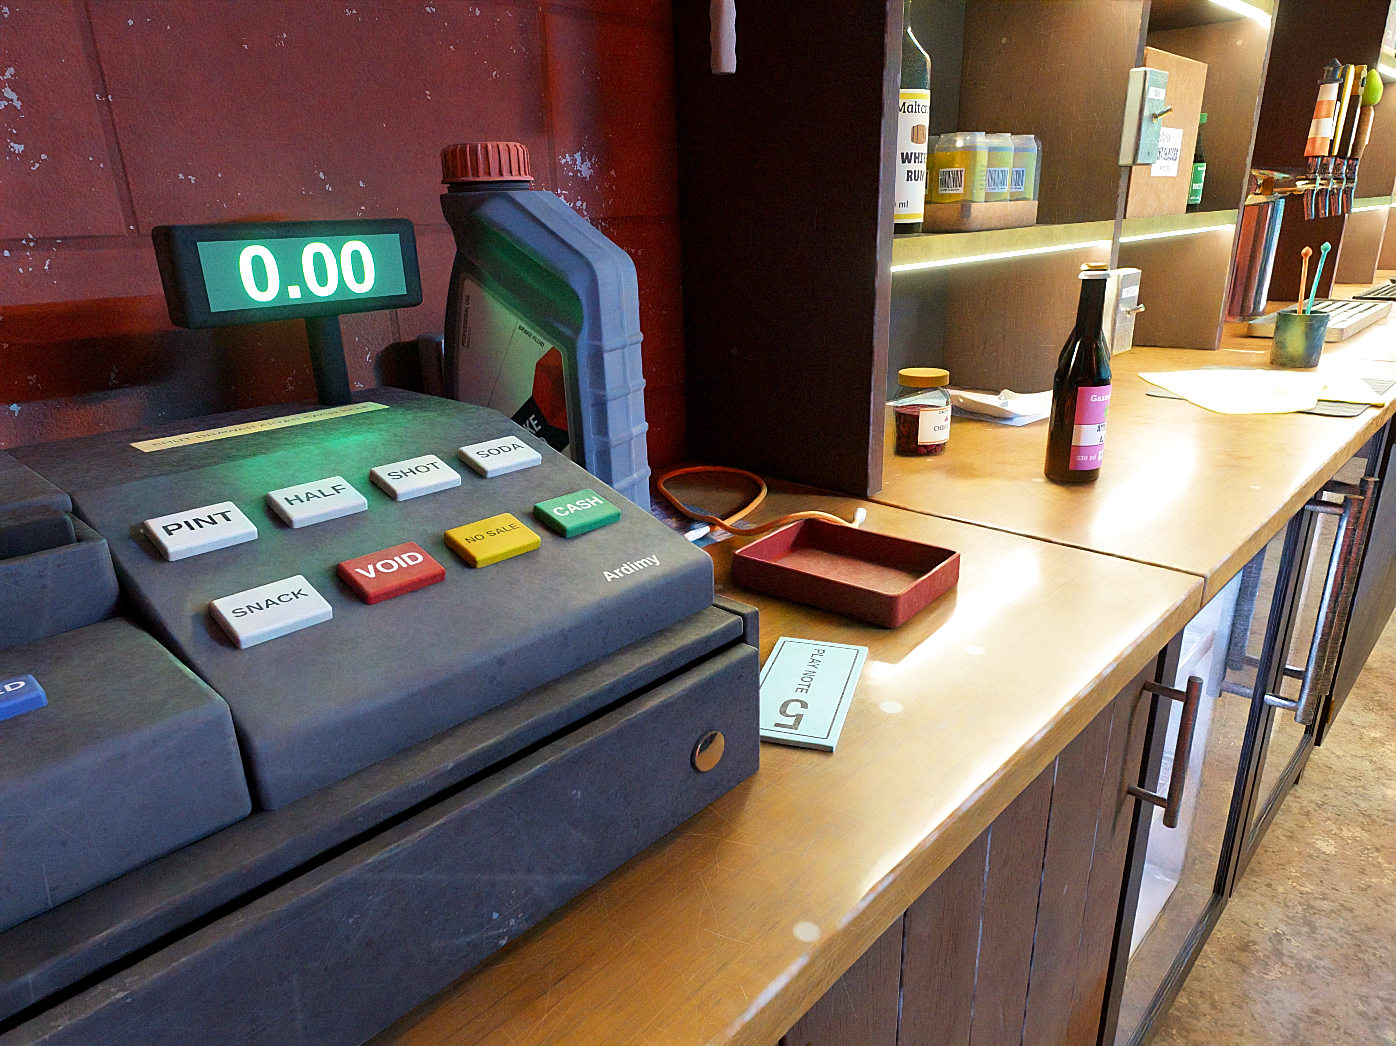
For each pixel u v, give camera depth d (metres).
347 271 0.601
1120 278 1.337
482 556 0.443
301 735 0.339
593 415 0.674
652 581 0.463
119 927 0.284
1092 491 1.009
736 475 1.110
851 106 0.896
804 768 0.531
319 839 0.327
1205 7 1.565
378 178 0.817
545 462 0.548
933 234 1.133
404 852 0.340
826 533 0.852
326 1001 0.329
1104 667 0.634
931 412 1.136
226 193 0.731
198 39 0.695
